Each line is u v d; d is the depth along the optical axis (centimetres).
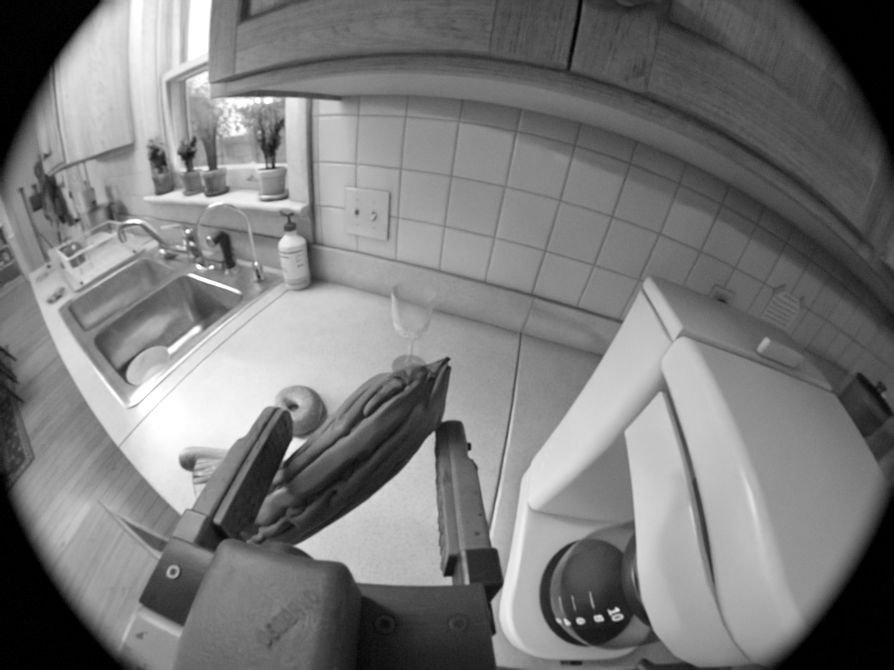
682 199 41.2
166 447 30.6
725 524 6.2
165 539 30.4
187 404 37.7
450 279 64.1
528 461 41.3
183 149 60.9
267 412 9.8
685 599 6.1
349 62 18.9
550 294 61.0
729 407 8.8
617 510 26.7
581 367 60.3
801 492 5.1
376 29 15.5
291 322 59.4
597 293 57.6
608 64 13.6
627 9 10.5
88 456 74.3
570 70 15.6
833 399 9.7
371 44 16.4
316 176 58.6
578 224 50.8
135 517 67.3
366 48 16.7
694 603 5.6
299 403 41.9
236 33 16.1
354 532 29.7
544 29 13.4
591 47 13.2
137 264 73.2
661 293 16.7
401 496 34.8
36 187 105.5
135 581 14.5
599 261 53.6
